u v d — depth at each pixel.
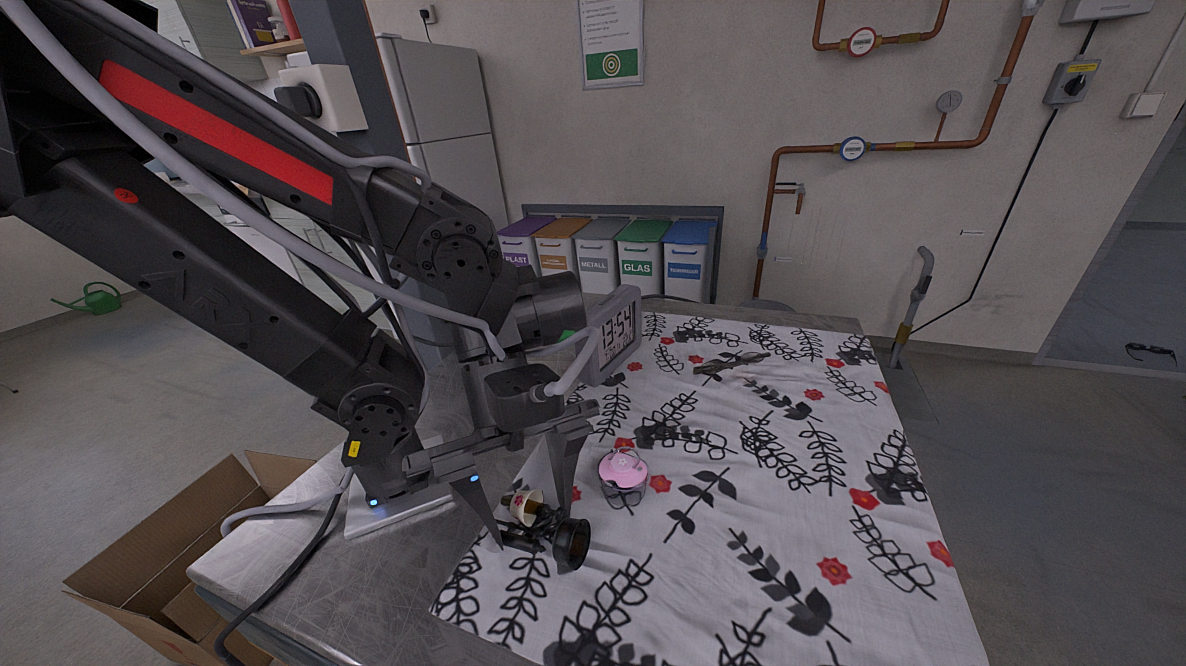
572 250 1.996
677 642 0.271
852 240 1.836
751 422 0.447
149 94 0.208
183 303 0.256
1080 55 1.306
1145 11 1.183
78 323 3.028
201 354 2.462
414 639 0.284
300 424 1.815
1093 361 1.815
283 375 0.297
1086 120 1.394
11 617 1.150
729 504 0.360
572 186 2.185
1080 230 1.542
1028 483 1.301
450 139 1.872
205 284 0.255
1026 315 1.742
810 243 1.906
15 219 2.825
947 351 1.926
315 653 0.298
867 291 1.922
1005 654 0.923
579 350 0.493
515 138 2.163
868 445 0.407
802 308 2.073
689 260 1.770
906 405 1.655
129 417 1.950
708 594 0.296
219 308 0.263
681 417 0.462
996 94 1.383
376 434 0.328
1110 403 1.583
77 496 1.532
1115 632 0.943
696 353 0.575
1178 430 1.444
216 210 2.494
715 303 2.193
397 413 0.324
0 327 2.823
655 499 0.369
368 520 0.362
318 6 0.465
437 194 0.286
